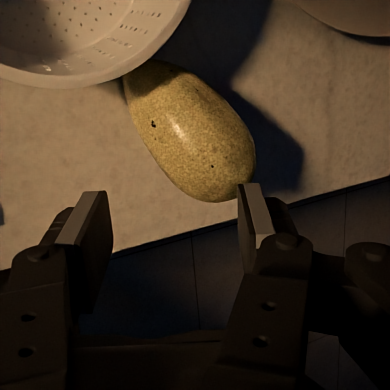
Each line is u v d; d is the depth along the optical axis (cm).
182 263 143.7
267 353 6.9
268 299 8.1
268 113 31.4
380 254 9.9
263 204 13.1
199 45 27.9
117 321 140.4
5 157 25.3
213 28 27.9
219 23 28.0
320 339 182.8
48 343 7.4
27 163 25.8
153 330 147.1
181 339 8.3
